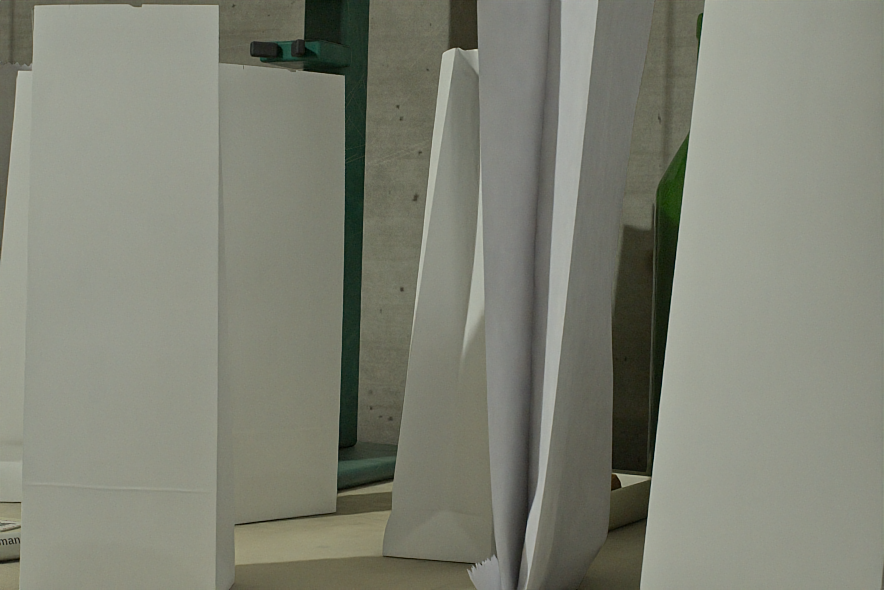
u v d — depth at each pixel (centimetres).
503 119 61.7
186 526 65.2
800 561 51.9
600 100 64.0
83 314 65.3
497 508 62.3
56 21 65.9
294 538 82.2
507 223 62.3
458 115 78.3
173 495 65.2
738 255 53.2
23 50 141.1
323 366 89.2
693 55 111.6
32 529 65.5
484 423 76.8
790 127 52.6
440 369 78.2
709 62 54.5
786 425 52.2
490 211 61.4
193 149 64.8
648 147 113.3
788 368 52.2
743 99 53.5
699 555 53.4
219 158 68.8
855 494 51.4
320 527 85.7
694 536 53.6
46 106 65.9
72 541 65.3
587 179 64.3
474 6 119.8
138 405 65.1
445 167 77.3
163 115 64.9
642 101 113.5
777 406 52.3
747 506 52.7
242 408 85.6
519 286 63.2
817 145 52.3
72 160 65.5
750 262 52.9
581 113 60.3
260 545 80.0
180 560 65.3
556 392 63.1
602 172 66.8
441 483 78.2
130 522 65.2
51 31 66.0
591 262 66.5
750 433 52.7
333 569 74.5
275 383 86.9
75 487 65.3
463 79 78.4
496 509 62.2
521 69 62.1
